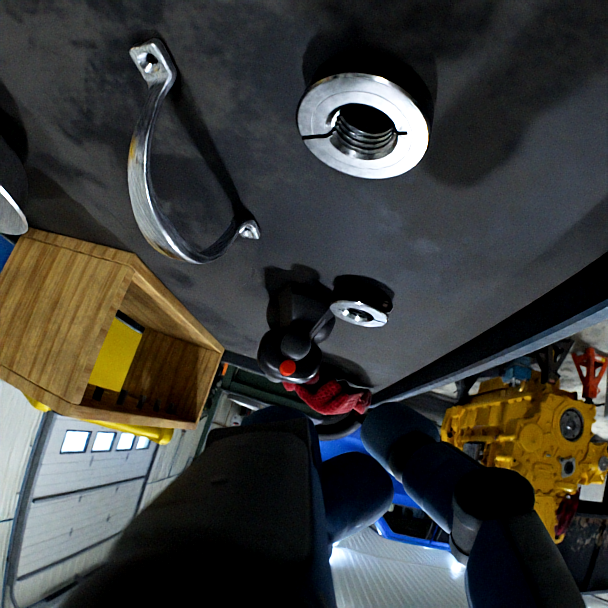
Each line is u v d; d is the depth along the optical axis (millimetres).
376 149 97
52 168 178
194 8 75
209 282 292
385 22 68
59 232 287
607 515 3627
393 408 129
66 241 287
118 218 222
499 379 2585
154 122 98
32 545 3299
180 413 544
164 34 84
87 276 273
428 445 104
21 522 3082
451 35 65
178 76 100
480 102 80
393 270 182
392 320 248
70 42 89
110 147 147
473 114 84
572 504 1684
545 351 1960
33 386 243
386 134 97
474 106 82
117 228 239
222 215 182
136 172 101
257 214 171
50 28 82
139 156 99
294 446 56
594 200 91
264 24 77
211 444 61
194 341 547
